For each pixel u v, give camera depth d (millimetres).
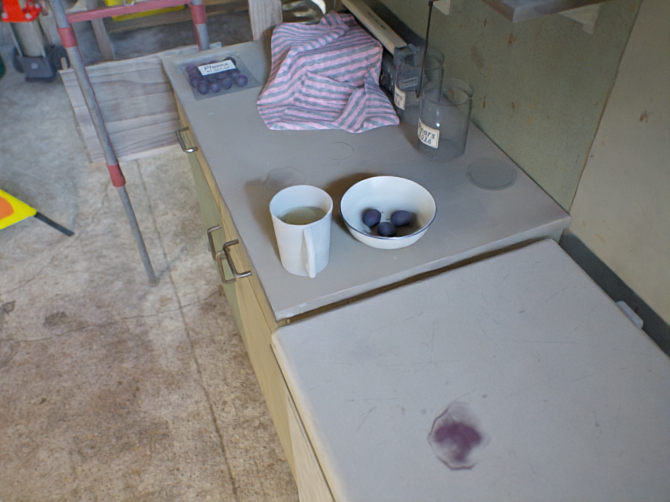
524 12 833
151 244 2388
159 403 1887
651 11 894
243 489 1692
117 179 1881
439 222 1178
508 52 1229
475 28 1312
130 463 1752
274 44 1562
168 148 1929
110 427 1833
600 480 815
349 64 1503
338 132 1401
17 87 3246
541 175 1241
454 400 902
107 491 1697
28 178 2695
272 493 1683
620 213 1065
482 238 1145
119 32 3690
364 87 1513
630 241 1062
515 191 1240
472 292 1050
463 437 859
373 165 1310
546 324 999
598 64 1015
